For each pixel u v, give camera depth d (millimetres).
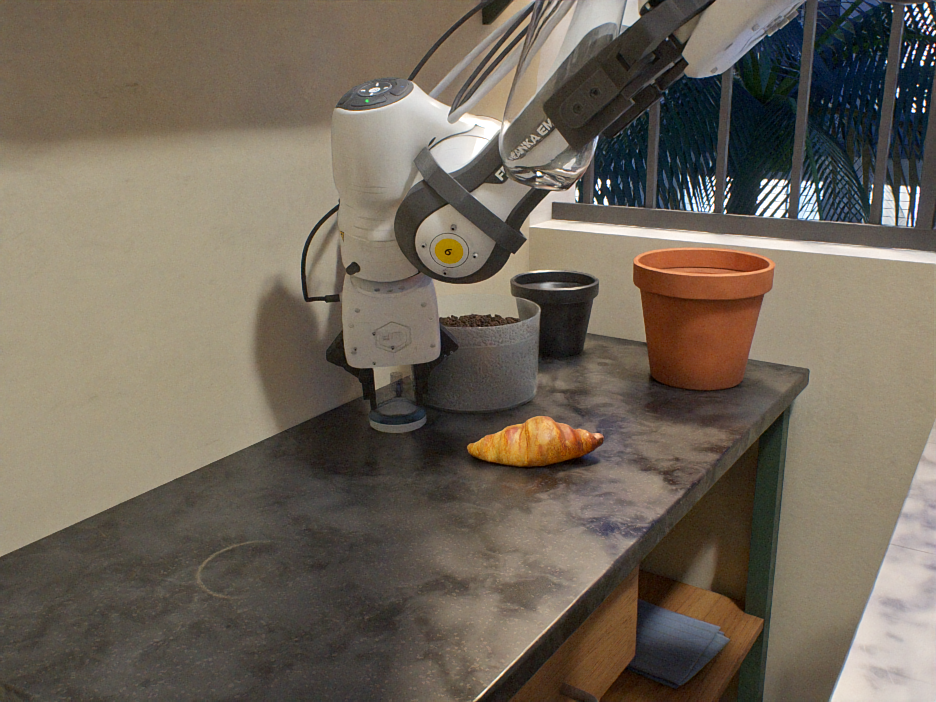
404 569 715
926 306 1092
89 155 762
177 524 794
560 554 733
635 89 449
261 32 894
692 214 1300
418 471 891
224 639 630
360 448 948
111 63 765
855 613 1242
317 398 1045
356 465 907
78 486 802
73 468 795
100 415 809
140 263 819
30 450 758
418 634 632
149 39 792
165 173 827
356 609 662
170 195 835
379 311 902
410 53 1088
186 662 606
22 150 714
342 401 1083
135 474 850
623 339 1316
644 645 1205
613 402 1067
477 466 900
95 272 783
